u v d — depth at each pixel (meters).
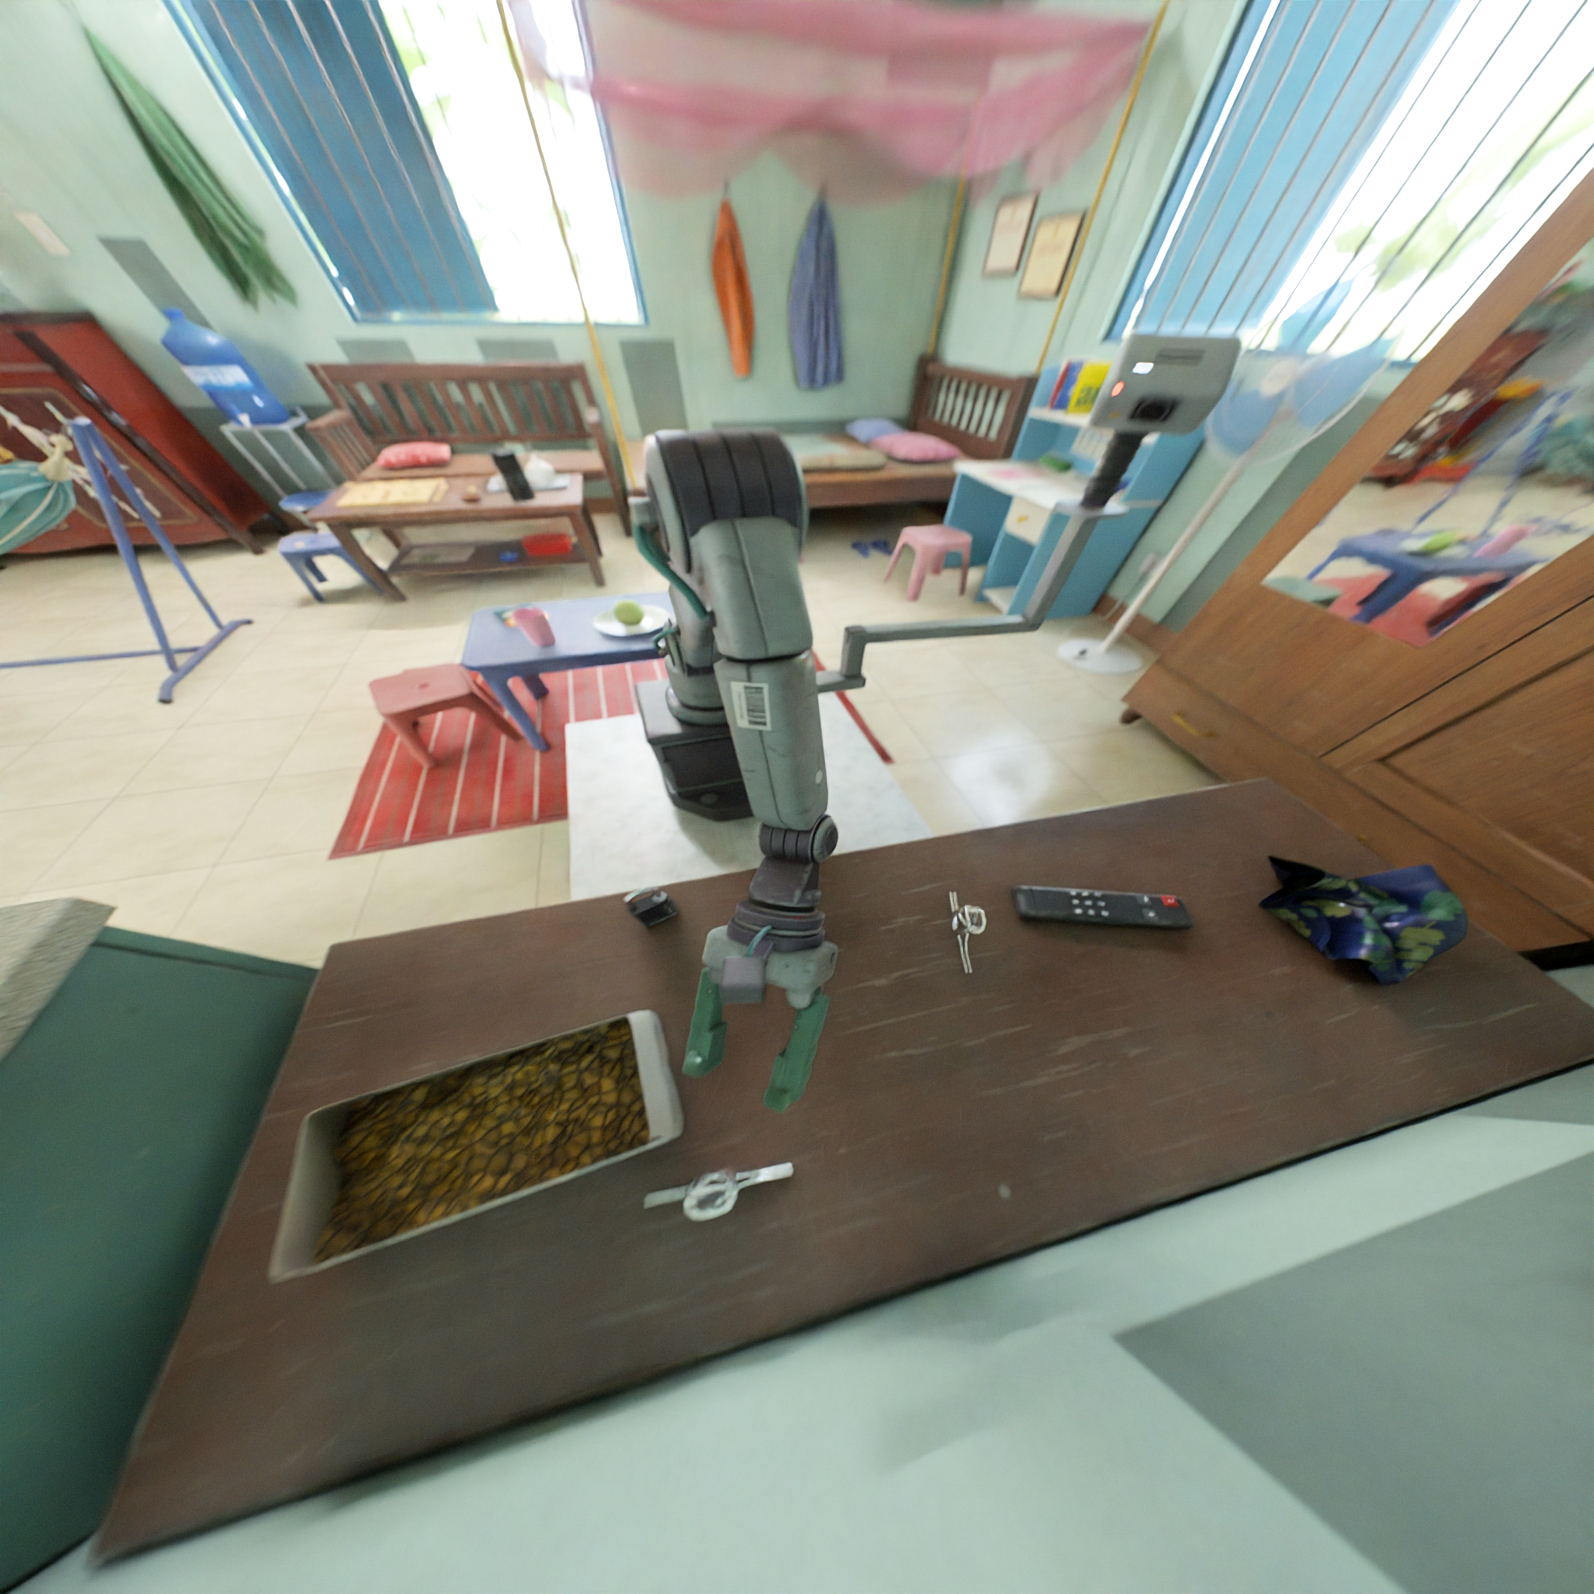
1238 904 0.524
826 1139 0.373
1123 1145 0.373
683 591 0.224
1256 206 1.652
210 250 1.952
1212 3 1.345
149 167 1.818
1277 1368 0.195
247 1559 0.230
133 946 0.366
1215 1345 0.215
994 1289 0.302
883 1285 0.318
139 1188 0.332
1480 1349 0.182
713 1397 0.265
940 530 2.247
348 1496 0.258
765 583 0.209
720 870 0.693
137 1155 0.336
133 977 0.360
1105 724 1.670
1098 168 1.736
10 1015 0.290
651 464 0.194
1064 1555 0.148
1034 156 1.952
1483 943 0.495
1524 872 0.873
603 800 0.787
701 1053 0.339
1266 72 1.390
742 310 2.494
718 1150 0.368
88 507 2.322
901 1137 0.375
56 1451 0.271
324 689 1.763
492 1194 0.322
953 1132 0.377
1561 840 0.825
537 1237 0.333
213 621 1.911
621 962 0.471
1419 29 1.073
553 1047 0.389
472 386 2.534
